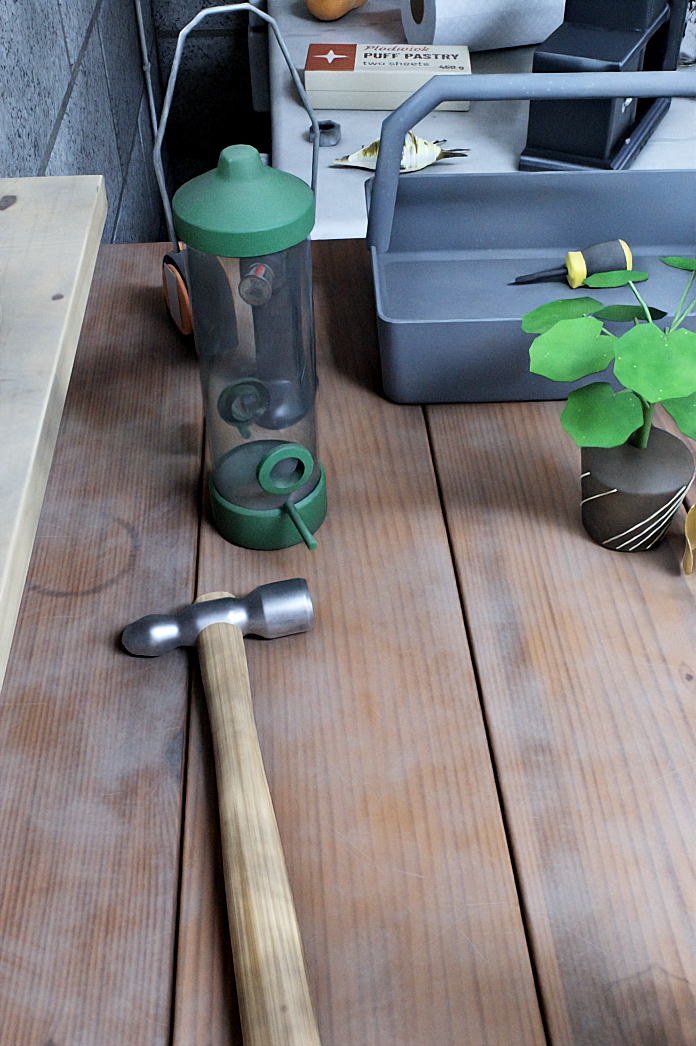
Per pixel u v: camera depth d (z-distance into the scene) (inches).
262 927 17.35
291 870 19.14
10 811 20.01
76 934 18.24
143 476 27.23
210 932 18.28
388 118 28.00
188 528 25.79
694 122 47.05
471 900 18.72
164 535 25.61
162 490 26.83
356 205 41.04
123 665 22.63
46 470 16.43
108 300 33.59
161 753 20.98
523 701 21.95
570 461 27.72
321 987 17.58
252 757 19.94
